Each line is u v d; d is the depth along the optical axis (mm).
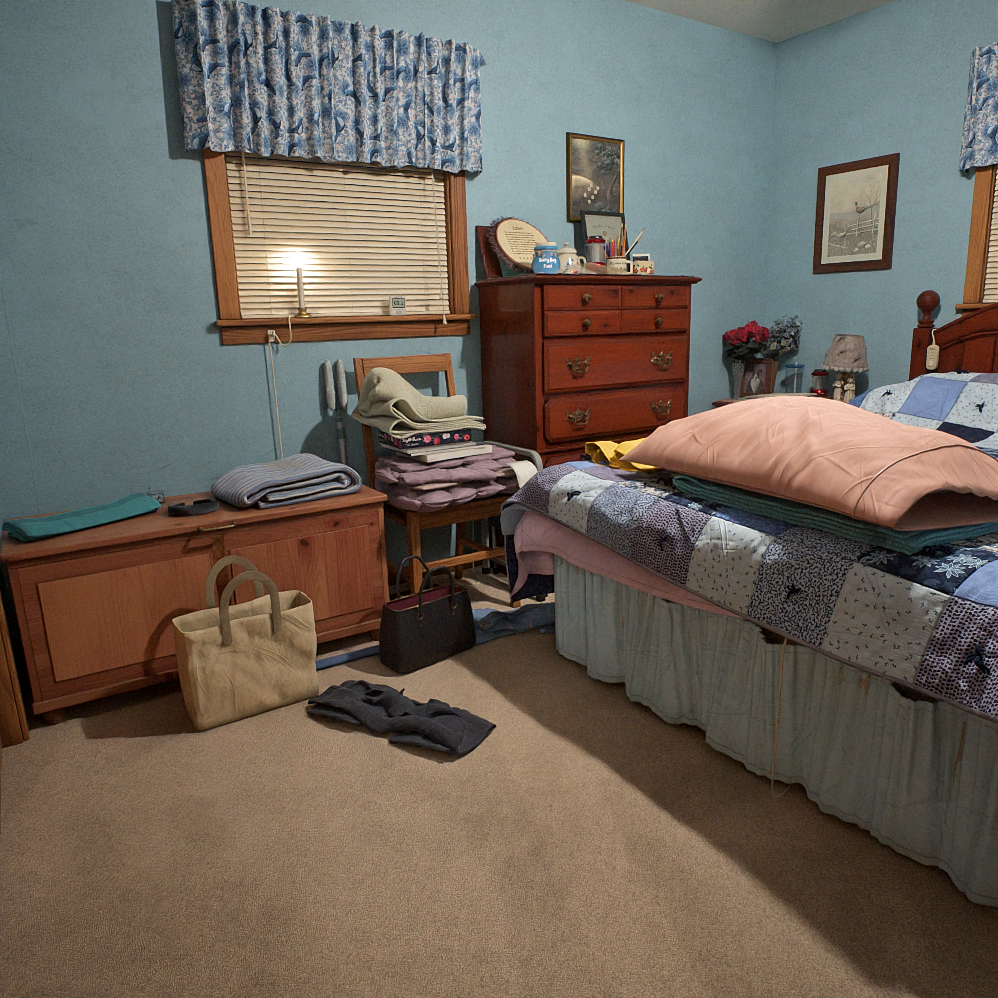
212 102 2374
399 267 2931
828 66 3561
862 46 3406
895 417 2886
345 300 2882
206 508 2279
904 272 3415
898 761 1424
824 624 1443
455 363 3119
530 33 3020
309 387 2803
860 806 1543
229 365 2632
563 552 2263
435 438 2623
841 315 3715
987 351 3094
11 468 2330
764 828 1588
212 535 2212
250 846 1574
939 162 3208
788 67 3740
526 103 3070
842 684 1547
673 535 1803
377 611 2554
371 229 2845
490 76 2961
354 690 2168
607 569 2074
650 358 3109
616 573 2045
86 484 2455
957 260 3211
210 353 2590
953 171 3166
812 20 3479
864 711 1508
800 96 3711
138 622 2133
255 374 2687
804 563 1500
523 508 2315
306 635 2147
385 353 2943
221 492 2427
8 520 2063
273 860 1531
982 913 1333
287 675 2137
